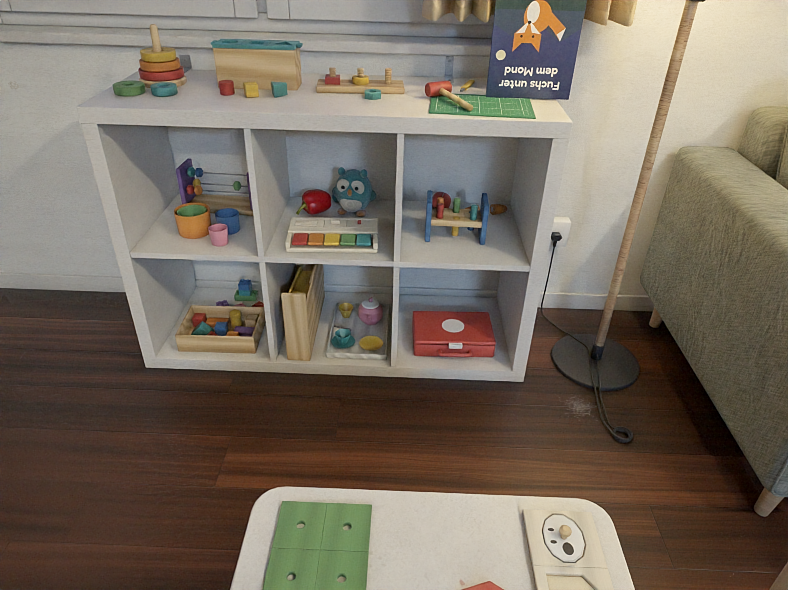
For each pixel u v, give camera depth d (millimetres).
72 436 1516
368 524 761
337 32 1663
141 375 1717
